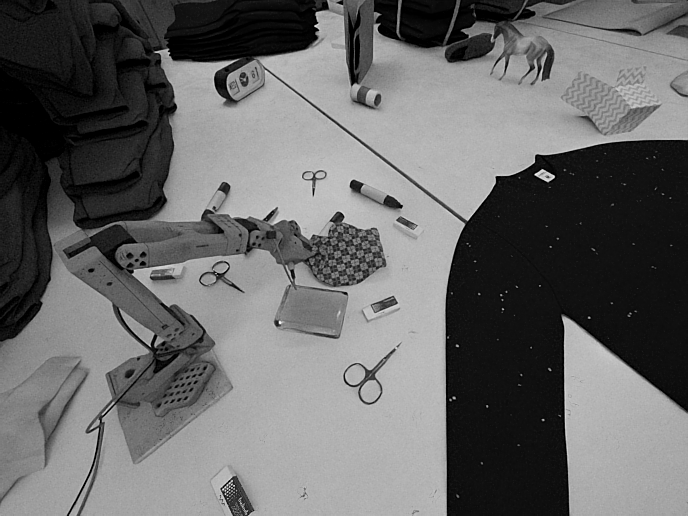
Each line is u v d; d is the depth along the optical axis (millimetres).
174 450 362
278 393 395
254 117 896
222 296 498
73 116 727
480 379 382
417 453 344
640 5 1315
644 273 464
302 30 1235
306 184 675
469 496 310
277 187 674
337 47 1229
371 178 673
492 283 470
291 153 759
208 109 951
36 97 742
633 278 460
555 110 810
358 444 354
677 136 700
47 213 660
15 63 591
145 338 458
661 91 838
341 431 363
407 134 781
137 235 275
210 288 510
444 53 1125
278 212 621
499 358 397
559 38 1147
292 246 412
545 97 859
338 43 1218
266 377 410
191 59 1267
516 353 400
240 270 531
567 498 307
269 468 344
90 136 727
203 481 341
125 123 691
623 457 330
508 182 621
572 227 533
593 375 385
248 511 312
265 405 387
